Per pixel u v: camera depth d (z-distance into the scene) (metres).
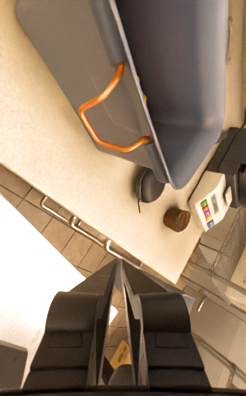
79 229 0.698
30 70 0.203
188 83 0.224
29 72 0.203
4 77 0.190
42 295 0.313
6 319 0.280
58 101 0.231
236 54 0.526
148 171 0.354
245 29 0.505
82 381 0.063
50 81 0.219
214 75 0.211
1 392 0.063
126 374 0.860
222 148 0.605
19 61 0.195
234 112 0.641
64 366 0.066
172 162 0.233
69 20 0.145
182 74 0.220
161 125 0.282
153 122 0.291
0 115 0.196
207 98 0.229
